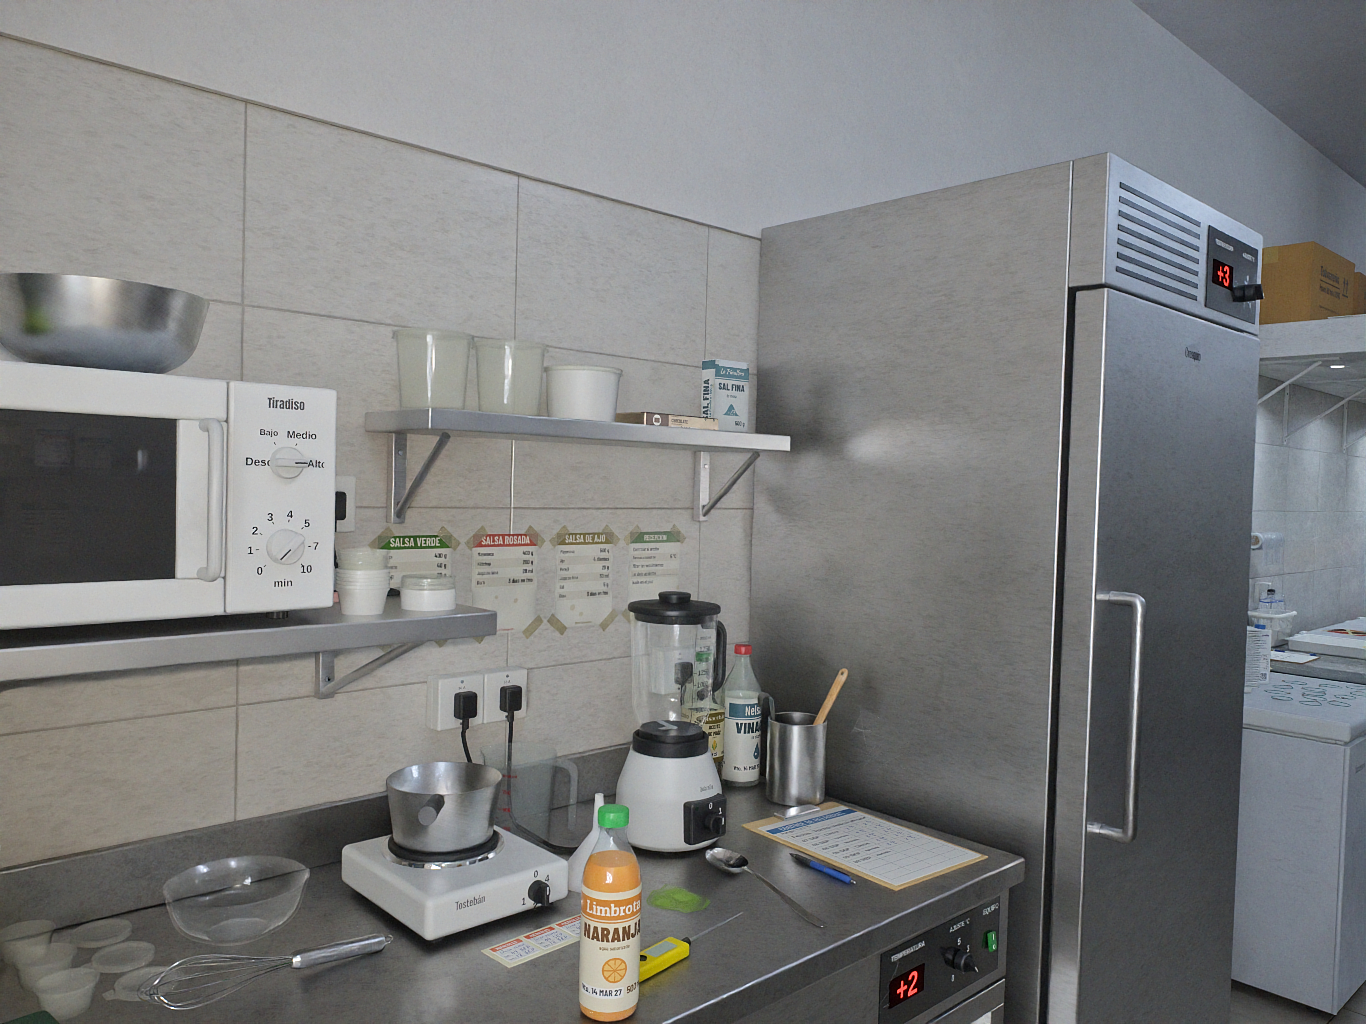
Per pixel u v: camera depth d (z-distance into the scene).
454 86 1.623
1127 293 1.660
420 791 1.489
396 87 1.556
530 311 1.751
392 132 1.554
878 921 1.375
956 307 1.777
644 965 1.196
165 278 1.355
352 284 1.532
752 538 2.134
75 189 1.280
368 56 1.523
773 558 2.091
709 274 2.038
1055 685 1.657
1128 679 1.694
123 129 1.314
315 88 1.471
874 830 1.726
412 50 1.571
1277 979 2.938
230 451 1.049
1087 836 1.614
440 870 1.347
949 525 1.788
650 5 1.892
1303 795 2.889
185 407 1.014
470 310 1.671
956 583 1.777
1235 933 3.020
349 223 1.525
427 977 1.187
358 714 1.567
